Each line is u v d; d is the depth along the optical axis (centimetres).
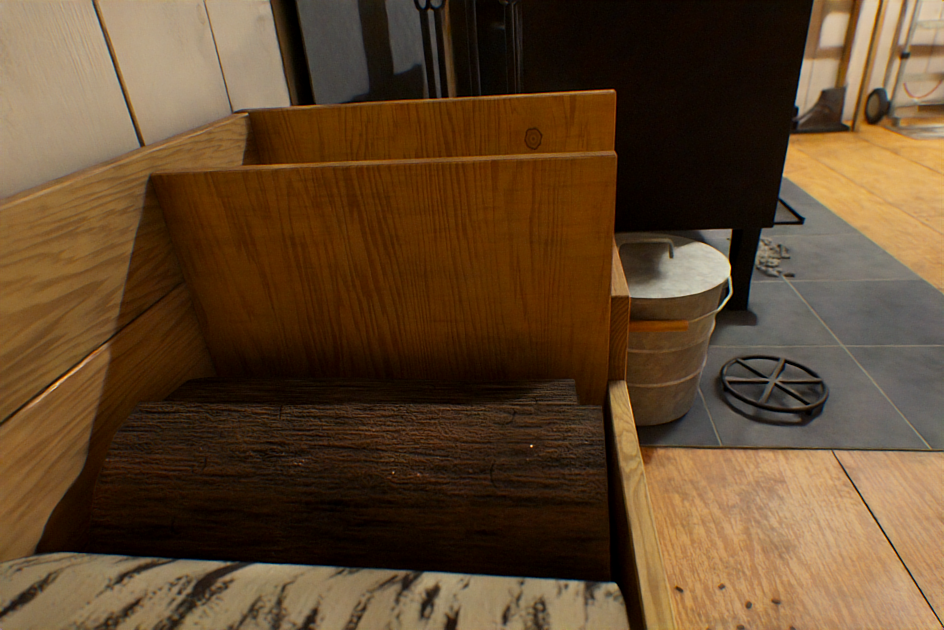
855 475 84.9
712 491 84.0
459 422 40.6
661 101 109.6
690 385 95.2
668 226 120.9
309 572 33.2
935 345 112.6
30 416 39.5
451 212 50.5
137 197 50.0
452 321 55.7
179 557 39.3
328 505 38.4
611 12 103.5
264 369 60.5
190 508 39.4
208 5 65.2
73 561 34.2
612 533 54.2
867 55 260.6
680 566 73.4
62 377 42.4
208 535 38.9
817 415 96.6
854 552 73.6
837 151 245.0
